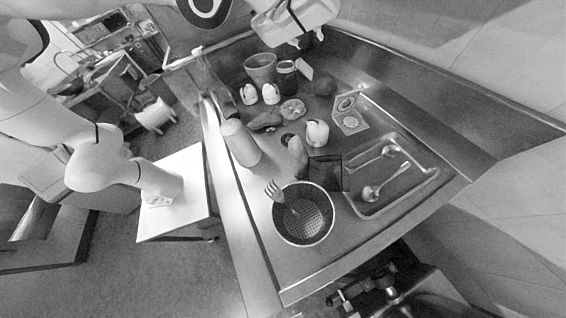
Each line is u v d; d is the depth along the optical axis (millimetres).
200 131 1868
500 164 300
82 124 324
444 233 521
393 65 439
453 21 276
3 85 200
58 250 1048
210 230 962
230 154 493
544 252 273
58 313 966
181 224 555
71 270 1153
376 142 401
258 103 615
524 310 342
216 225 954
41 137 258
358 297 482
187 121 2051
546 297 291
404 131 397
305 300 808
